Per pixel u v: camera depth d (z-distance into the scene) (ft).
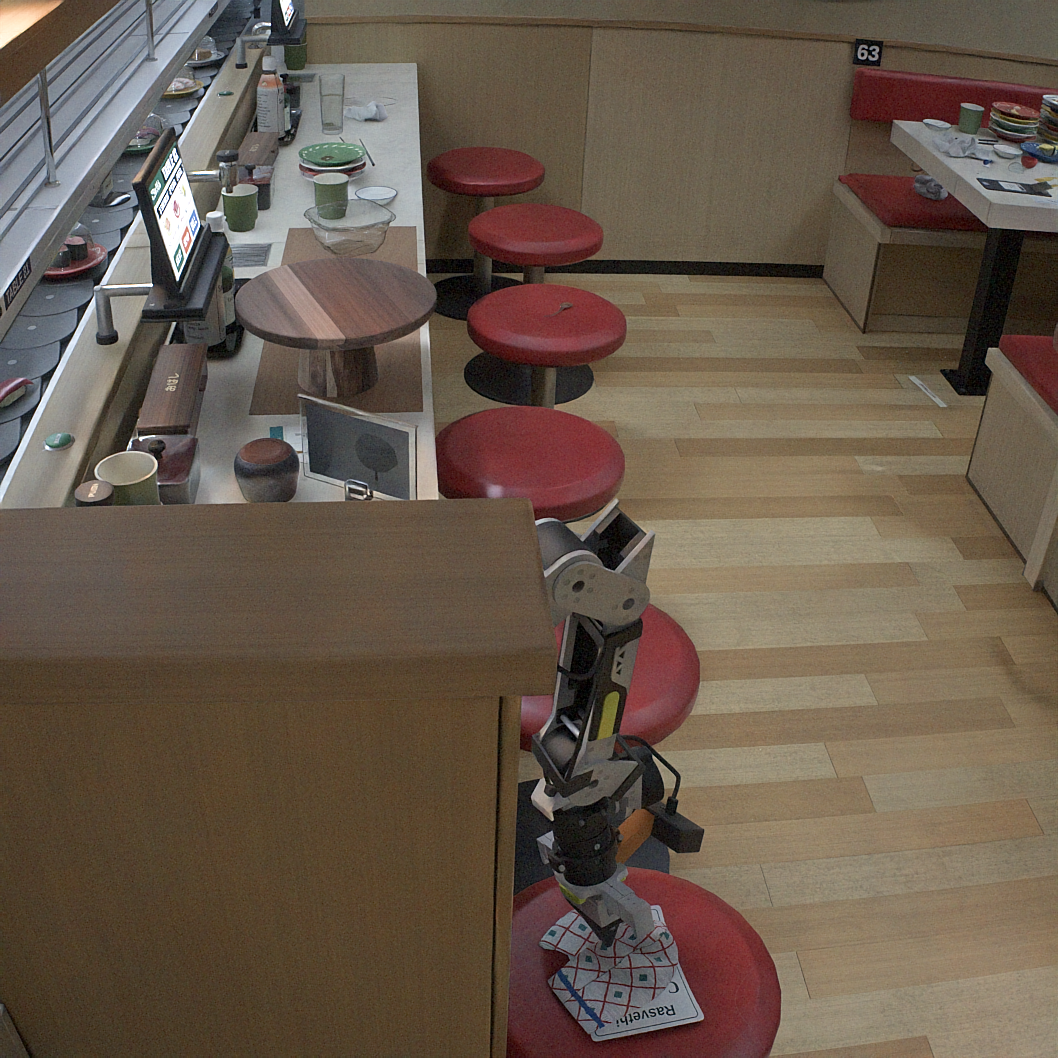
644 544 3.384
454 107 12.288
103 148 5.865
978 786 7.312
